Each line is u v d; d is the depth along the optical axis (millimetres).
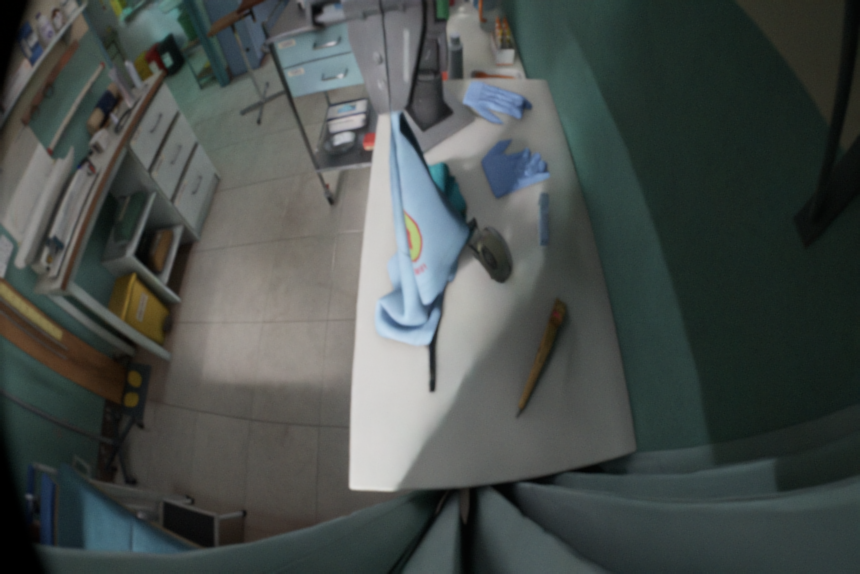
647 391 385
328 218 1617
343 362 1300
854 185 91
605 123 478
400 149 270
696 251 284
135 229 1049
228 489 1023
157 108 1101
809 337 138
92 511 354
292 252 1528
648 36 324
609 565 171
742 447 196
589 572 86
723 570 70
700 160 266
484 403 434
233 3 1845
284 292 1432
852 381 93
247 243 1553
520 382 446
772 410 171
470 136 653
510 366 456
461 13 1131
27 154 428
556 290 507
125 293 1015
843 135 96
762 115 174
